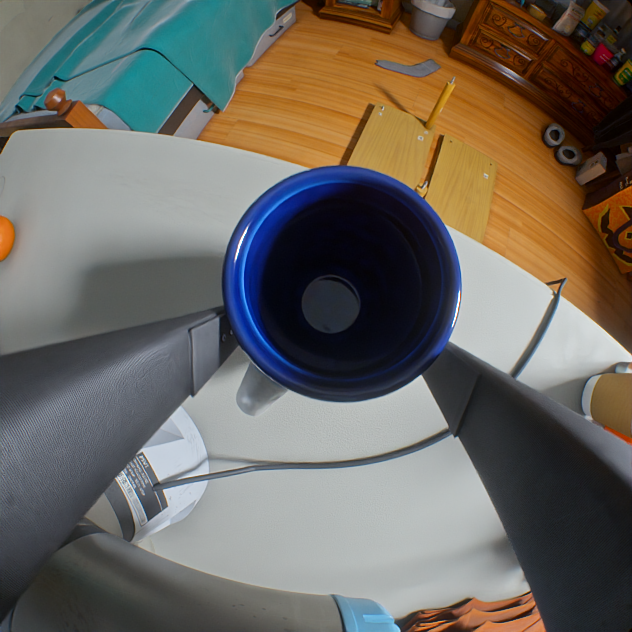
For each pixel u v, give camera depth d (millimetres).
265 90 986
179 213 197
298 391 82
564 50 514
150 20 464
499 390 55
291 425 187
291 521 183
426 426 186
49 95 269
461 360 75
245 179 197
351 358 142
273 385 93
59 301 195
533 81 832
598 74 475
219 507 184
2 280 198
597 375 176
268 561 181
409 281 126
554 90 786
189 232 196
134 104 548
